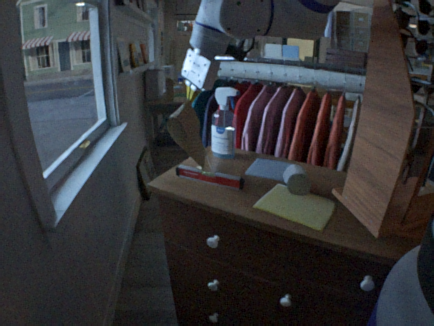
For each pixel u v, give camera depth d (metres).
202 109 1.234
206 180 0.811
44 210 0.726
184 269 0.915
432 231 0.093
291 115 1.076
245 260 0.744
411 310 0.084
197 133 0.767
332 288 0.633
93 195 1.222
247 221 0.660
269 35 0.511
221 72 1.910
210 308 0.942
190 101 0.709
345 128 1.628
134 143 2.231
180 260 0.904
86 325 0.931
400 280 0.105
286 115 1.019
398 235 0.569
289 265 0.672
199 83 0.648
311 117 1.129
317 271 0.635
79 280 0.952
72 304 0.849
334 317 0.674
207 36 0.577
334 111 5.341
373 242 0.553
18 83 0.586
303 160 1.191
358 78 1.443
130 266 1.640
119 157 1.739
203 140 1.225
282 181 0.832
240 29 0.438
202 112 1.239
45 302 0.668
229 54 0.663
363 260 0.558
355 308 0.617
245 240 0.714
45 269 0.709
